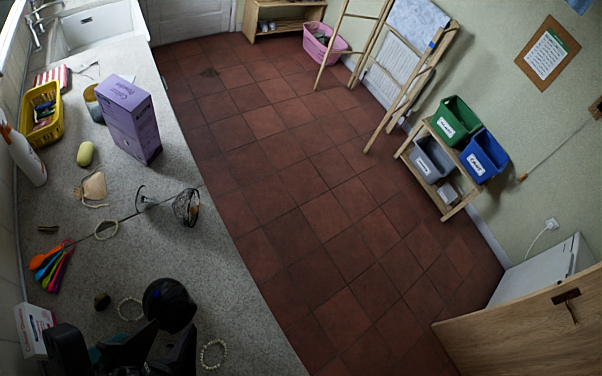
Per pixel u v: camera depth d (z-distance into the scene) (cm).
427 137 228.2
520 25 137.9
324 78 269.9
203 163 181.8
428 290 178.2
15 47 65.8
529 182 171.5
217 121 203.8
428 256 193.3
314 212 186.4
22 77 72.0
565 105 130.8
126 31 138.1
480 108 189.3
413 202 216.7
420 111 240.2
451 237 209.4
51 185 60.1
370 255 180.9
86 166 66.8
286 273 159.4
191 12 227.3
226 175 182.1
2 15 18.5
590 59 105.3
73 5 105.1
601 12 87.2
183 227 67.7
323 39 272.7
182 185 73.6
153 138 69.4
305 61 277.5
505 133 177.9
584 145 126.3
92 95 67.1
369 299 164.2
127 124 60.0
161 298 44.7
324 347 142.0
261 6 234.2
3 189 48.0
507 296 163.6
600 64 100.5
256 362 56.0
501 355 116.4
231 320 59.6
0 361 25.8
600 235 126.8
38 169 55.7
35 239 51.5
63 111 72.8
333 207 192.7
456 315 173.0
